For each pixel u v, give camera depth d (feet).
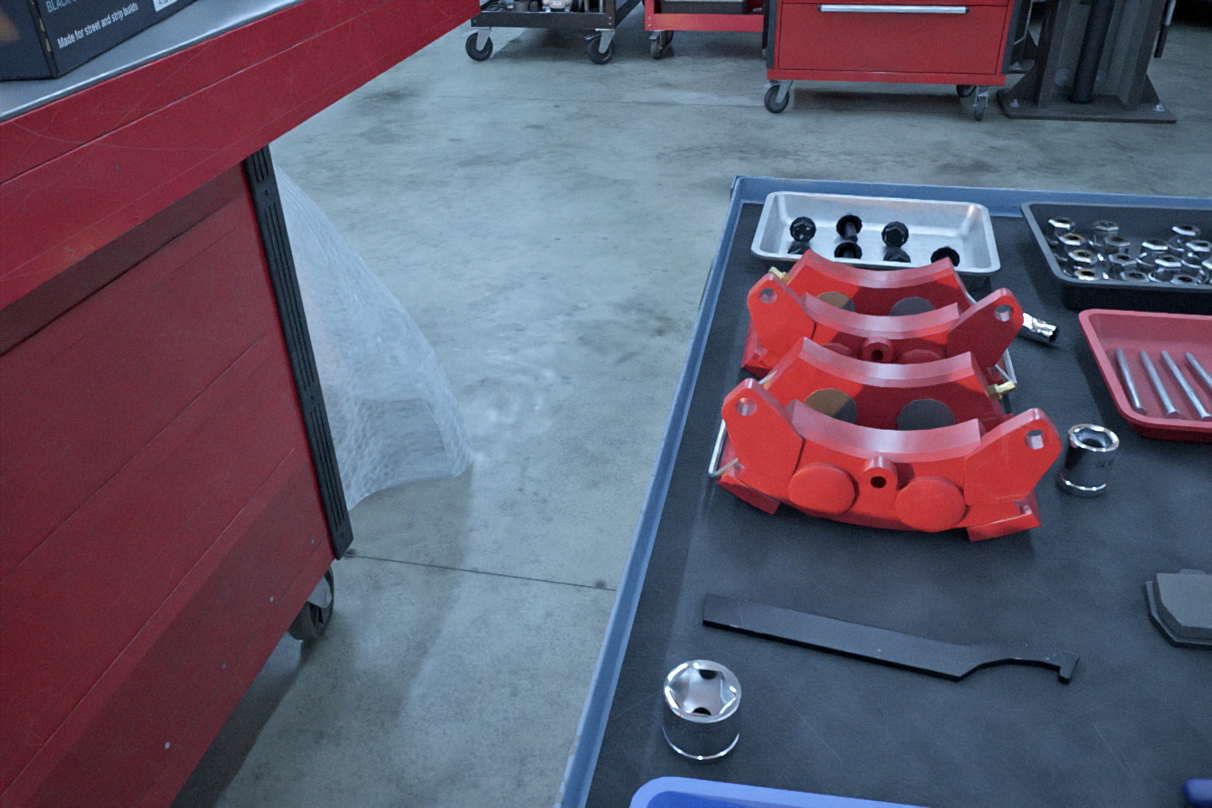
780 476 1.929
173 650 4.046
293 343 4.727
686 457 2.211
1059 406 2.348
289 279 4.636
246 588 4.558
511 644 5.693
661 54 17.894
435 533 6.567
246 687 4.637
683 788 1.369
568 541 6.460
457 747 5.088
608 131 14.178
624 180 12.386
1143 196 3.257
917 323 2.276
